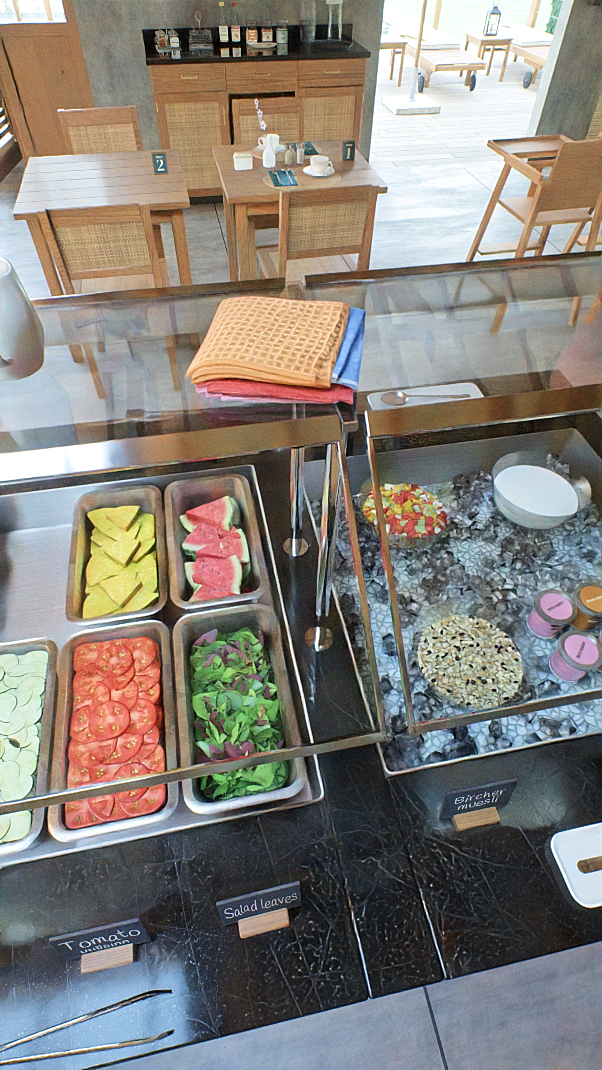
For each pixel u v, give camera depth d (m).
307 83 3.847
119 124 3.008
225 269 3.652
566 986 1.297
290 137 3.229
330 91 3.906
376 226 4.112
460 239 3.970
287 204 2.215
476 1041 1.235
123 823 0.739
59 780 0.774
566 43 4.379
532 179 2.684
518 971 1.315
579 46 4.410
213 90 3.779
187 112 3.849
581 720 0.945
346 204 2.287
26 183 2.561
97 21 3.786
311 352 0.511
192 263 3.706
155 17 3.825
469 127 5.749
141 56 3.964
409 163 5.019
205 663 0.922
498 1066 1.210
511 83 6.985
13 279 0.489
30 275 3.585
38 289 3.465
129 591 0.996
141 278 2.606
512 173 4.861
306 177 2.615
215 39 3.955
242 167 2.682
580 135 4.911
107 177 2.620
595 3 4.164
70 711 0.856
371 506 1.131
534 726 0.938
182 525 1.147
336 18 4.006
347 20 4.026
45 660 0.903
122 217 2.130
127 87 4.080
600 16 4.288
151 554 1.098
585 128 4.876
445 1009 1.270
